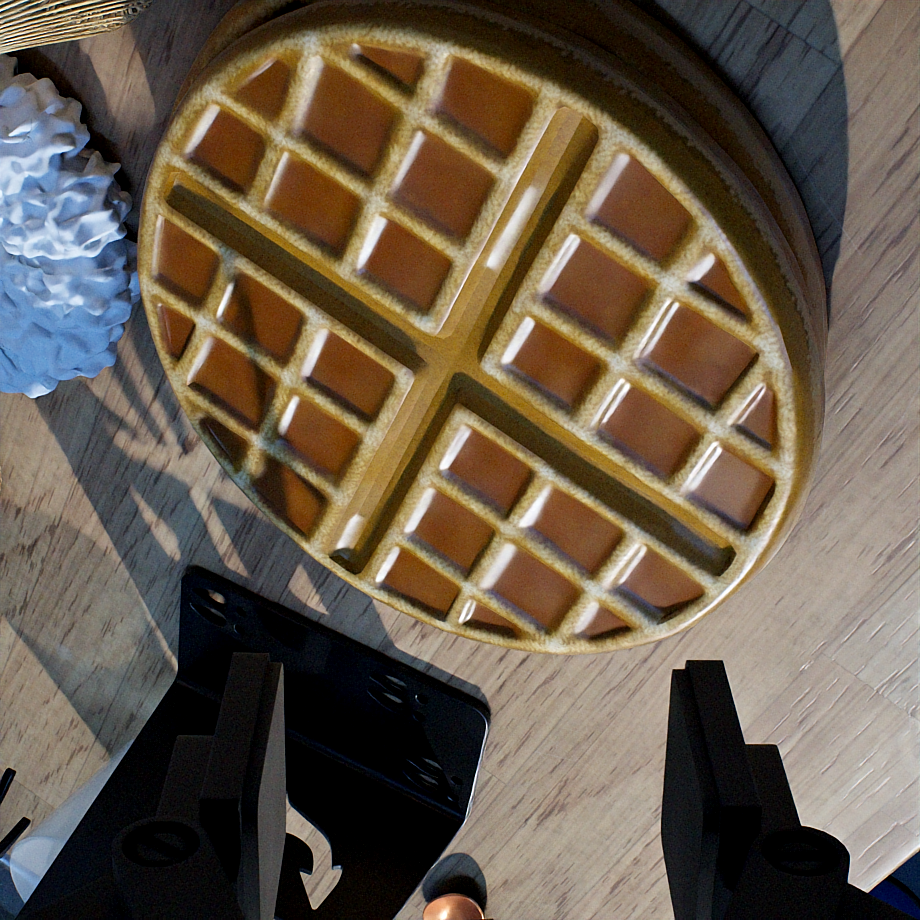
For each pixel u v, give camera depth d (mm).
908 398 428
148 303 467
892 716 489
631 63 388
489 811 592
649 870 573
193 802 242
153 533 586
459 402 440
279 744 262
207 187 435
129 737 662
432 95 391
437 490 462
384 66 393
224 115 423
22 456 594
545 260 403
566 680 539
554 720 552
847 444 444
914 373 424
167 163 436
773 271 384
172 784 246
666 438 419
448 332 432
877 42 381
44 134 476
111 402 558
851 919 222
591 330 409
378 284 430
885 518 452
